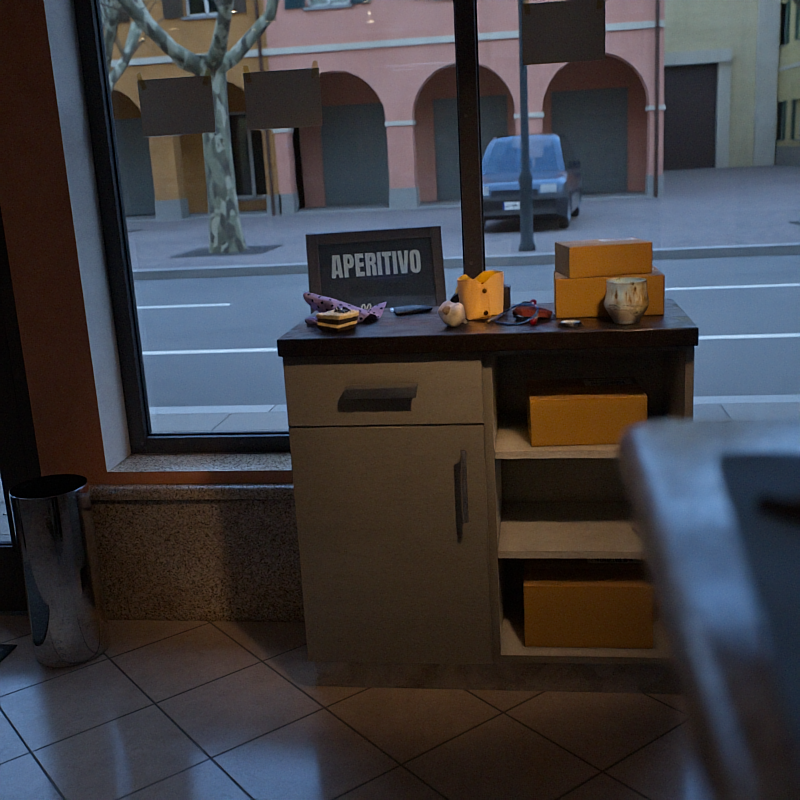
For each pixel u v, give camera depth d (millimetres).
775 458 550
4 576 2915
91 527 2612
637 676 2326
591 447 2195
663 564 436
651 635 2295
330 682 2441
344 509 2254
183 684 2494
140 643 2722
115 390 2844
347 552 2280
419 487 2216
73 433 2761
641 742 2147
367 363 2159
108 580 2842
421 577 2271
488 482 2212
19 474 2821
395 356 2147
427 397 2161
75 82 2633
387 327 2221
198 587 2809
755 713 313
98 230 2754
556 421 2203
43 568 2539
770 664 341
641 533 494
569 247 2169
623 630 2302
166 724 2319
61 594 2561
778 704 317
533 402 2197
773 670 338
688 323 2066
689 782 2005
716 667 344
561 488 2551
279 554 2748
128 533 2795
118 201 2769
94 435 2754
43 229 2622
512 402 2510
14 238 2639
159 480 2762
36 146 2567
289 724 2291
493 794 2002
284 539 2734
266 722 2304
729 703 322
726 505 491
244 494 2692
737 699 322
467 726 2244
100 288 2760
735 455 559
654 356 2433
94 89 2679
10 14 2490
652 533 473
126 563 2820
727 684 332
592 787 2007
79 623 2598
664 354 2428
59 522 2521
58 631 2583
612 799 1966
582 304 2198
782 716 311
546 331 2067
